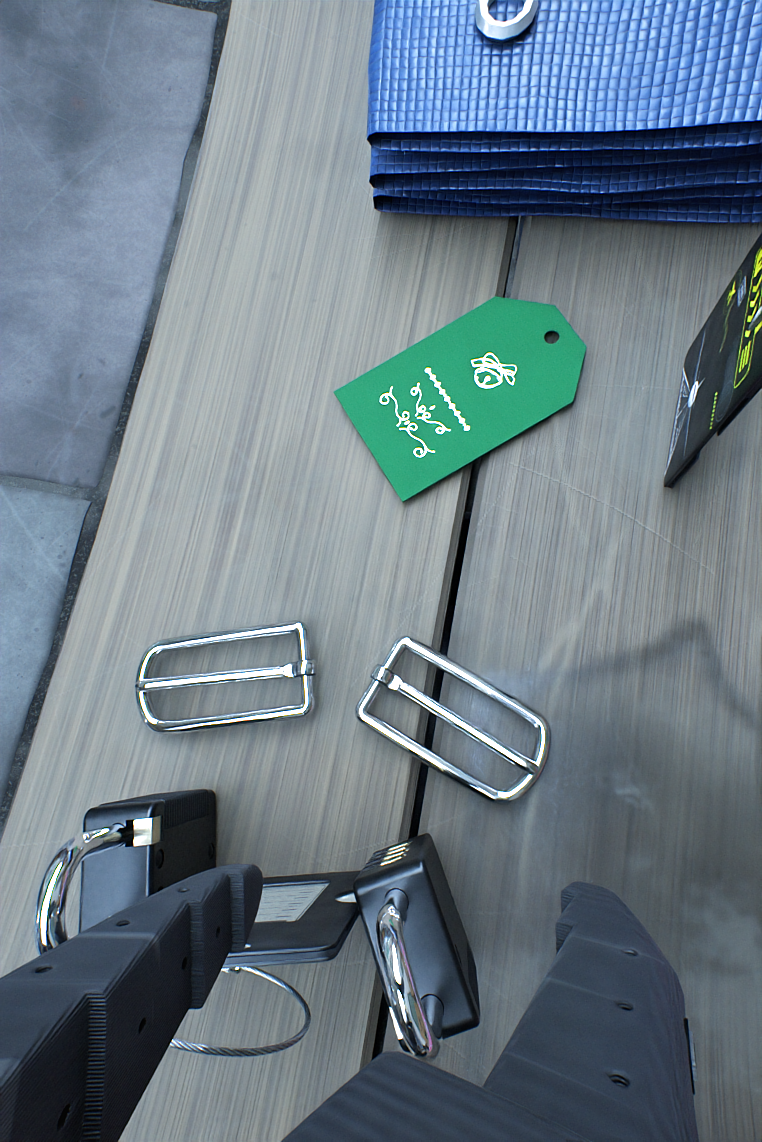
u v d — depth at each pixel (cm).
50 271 127.0
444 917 16.7
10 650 110.7
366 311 26.5
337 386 25.9
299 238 27.6
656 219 25.5
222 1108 20.7
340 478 25.0
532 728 22.2
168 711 23.6
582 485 23.9
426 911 16.5
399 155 24.5
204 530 25.1
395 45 23.3
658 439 24.0
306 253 27.4
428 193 25.9
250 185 28.4
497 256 26.4
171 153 130.2
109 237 127.4
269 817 22.4
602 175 24.3
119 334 122.5
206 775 23.0
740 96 21.9
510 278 117.3
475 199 25.7
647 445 24.0
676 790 21.3
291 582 24.3
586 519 23.6
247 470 25.5
